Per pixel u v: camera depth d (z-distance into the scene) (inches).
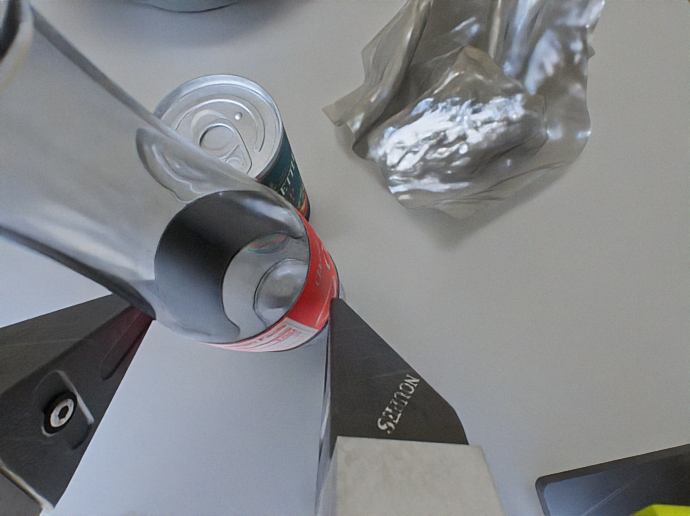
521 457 7.56
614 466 7.19
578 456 7.51
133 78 10.97
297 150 9.96
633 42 10.43
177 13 11.64
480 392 7.96
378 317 8.54
